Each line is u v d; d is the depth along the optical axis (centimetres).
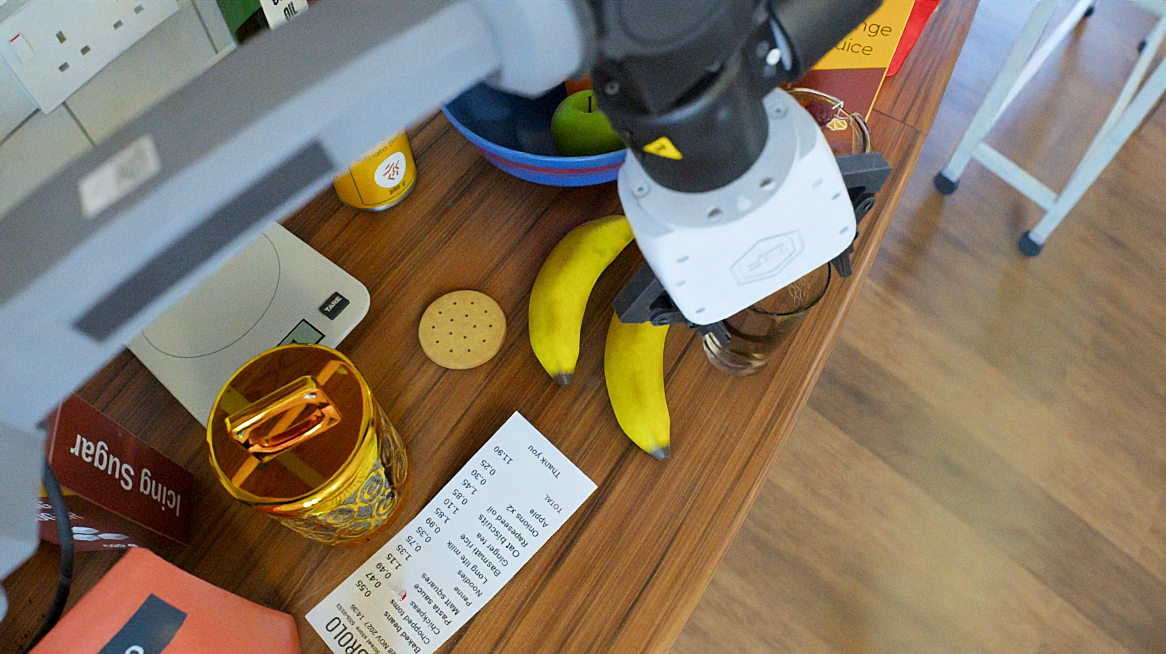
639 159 26.0
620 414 46.3
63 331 13.2
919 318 157.6
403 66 14.5
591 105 55.7
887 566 128.4
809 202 29.6
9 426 13.8
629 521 44.7
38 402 14.0
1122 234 172.2
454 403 48.9
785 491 136.9
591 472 46.4
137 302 14.2
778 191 26.5
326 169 15.1
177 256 14.1
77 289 12.9
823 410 145.9
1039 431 142.3
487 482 44.7
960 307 159.2
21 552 14.4
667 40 18.1
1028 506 133.5
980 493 135.4
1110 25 227.9
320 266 52.5
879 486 137.0
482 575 42.6
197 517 44.1
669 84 20.0
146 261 13.6
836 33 22.8
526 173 53.0
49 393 14.1
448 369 50.3
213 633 29.7
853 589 126.3
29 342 12.8
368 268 54.8
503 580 42.3
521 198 58.4
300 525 37.6
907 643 120.4
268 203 14.7
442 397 49.2
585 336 51.7
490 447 45.5
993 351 153.0
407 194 58.4
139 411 48.1
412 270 54.7
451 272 54.6
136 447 38.7
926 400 146.8
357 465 35.5
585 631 41.1
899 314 158.2
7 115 43.9
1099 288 162.5
